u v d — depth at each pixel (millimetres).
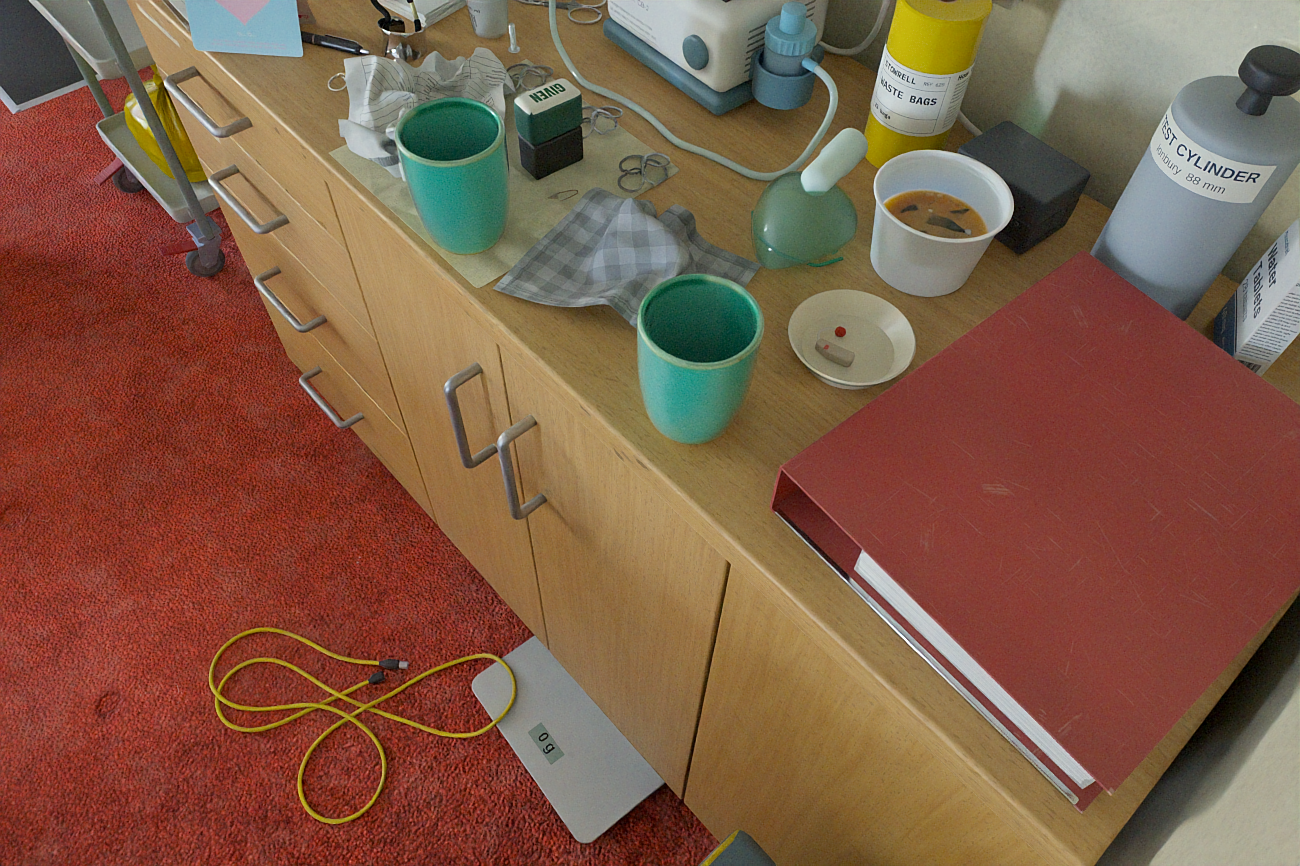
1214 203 621
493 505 1098
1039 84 814
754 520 615
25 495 1605
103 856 1278
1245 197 613
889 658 562
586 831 1289
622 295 691
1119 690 510
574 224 769
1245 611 541
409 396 1114
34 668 1428
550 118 761
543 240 760
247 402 1732
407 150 667
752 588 664
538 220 776
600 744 1358
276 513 1596
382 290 953
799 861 955
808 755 765
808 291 738
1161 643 527
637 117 862
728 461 642
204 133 1166
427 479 1301
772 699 757
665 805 1334
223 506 1602
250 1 876
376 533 1578
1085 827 508
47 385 1743
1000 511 569
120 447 1667
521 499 991
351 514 1599
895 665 559
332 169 811
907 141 791
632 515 764
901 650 565
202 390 1745
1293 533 571
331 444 1682
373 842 1296
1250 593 547
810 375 688
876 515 562
